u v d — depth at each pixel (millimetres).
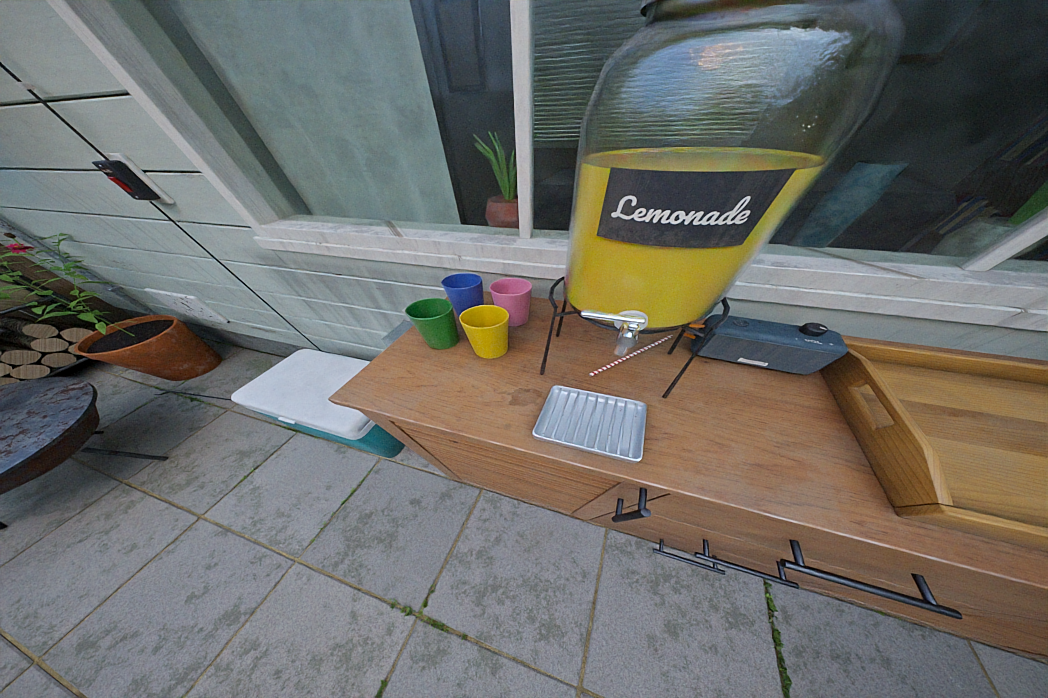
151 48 513
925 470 274
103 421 1370
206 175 645
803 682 686
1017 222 470
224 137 633
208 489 1097
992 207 1452
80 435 967
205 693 705
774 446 346
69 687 724
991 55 1398
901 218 1416
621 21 1613
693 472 325
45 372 1460
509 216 673
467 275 546
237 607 828
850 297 460
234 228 785
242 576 884
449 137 2396
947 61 1445
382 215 790
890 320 483
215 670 734
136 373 1625
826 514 288
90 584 882
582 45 1730
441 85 2116
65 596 861
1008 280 403
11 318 1441
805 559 463
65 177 810
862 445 339
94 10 455
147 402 1448
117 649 771
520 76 389
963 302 427
